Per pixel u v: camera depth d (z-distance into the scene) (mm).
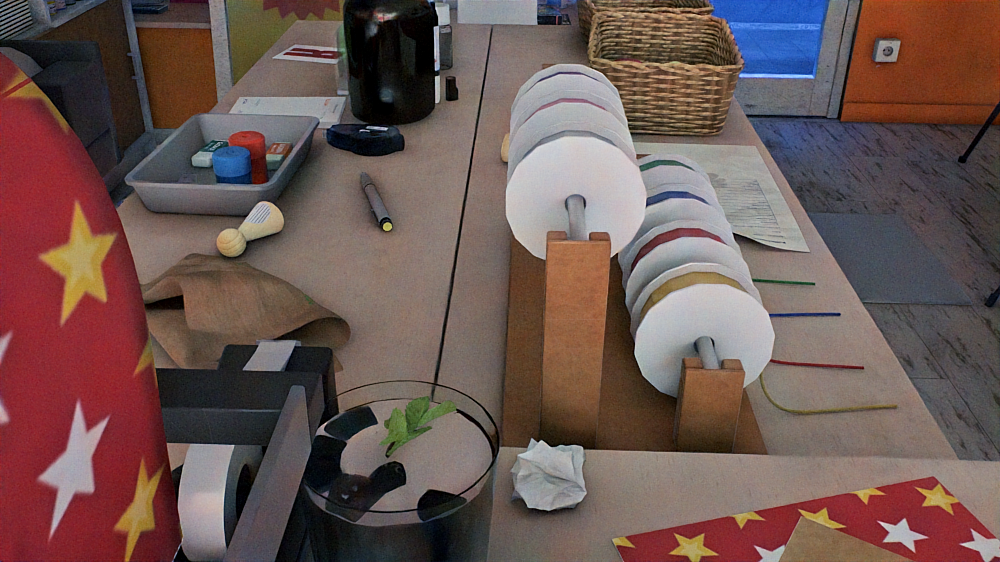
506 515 480
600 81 707
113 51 3022
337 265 826
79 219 204
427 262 833
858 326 744
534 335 701
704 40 1303
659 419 611
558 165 571
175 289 712
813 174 3271
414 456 389
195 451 391
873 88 3712
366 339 719
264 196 893
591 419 571
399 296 778
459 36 1544
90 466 207
